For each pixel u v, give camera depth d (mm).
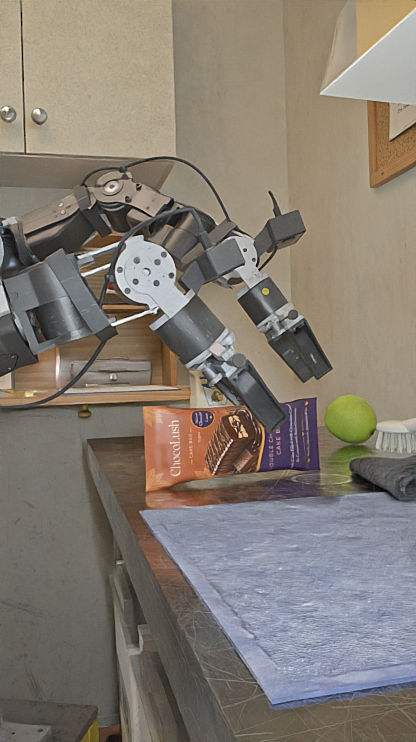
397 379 1236
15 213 1602
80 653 1635
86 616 1639
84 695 1637
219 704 210
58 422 1624
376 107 1263
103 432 1650
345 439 865
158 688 689
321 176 1552
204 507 497
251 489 575
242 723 198
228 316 1730
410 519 440
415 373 1174
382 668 227
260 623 269
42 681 1612
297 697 211
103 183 942
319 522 439
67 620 1627
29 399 1136
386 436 806
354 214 1390
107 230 994
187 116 1705
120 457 812
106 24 1397
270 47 1761
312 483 595
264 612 281
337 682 218
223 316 1726
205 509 490
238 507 493
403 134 1171
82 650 1636
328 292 1532
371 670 225
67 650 1627
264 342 1753
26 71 1357
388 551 367
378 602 289
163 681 693
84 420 1639
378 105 1256
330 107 1492
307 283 1656
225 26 1731
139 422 1672
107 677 1650
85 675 1637
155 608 343
